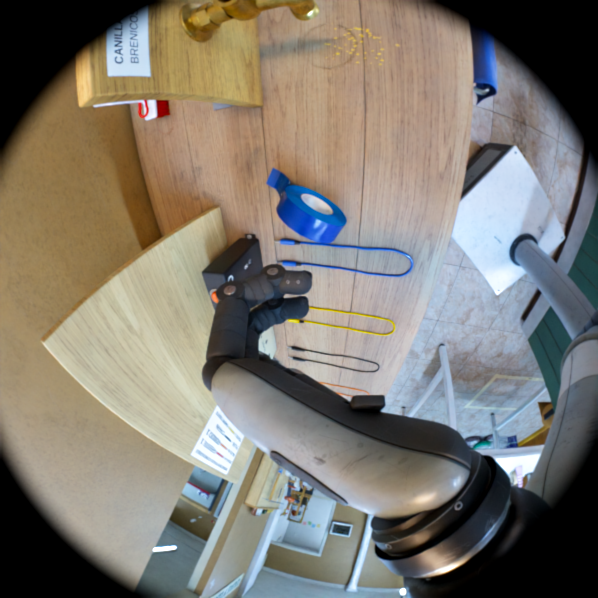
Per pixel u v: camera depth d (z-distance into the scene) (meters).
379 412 0.089
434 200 0.280
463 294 1.194
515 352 1.288
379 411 0.091
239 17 0.092
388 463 0.063
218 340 0.127
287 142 0.292
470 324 1.301
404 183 0.281
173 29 0.083
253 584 1.601
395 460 0.063
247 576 1.420
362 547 2.477
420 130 0.225
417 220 0.309
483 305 1.182
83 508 0.239
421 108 0.205
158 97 0.121
